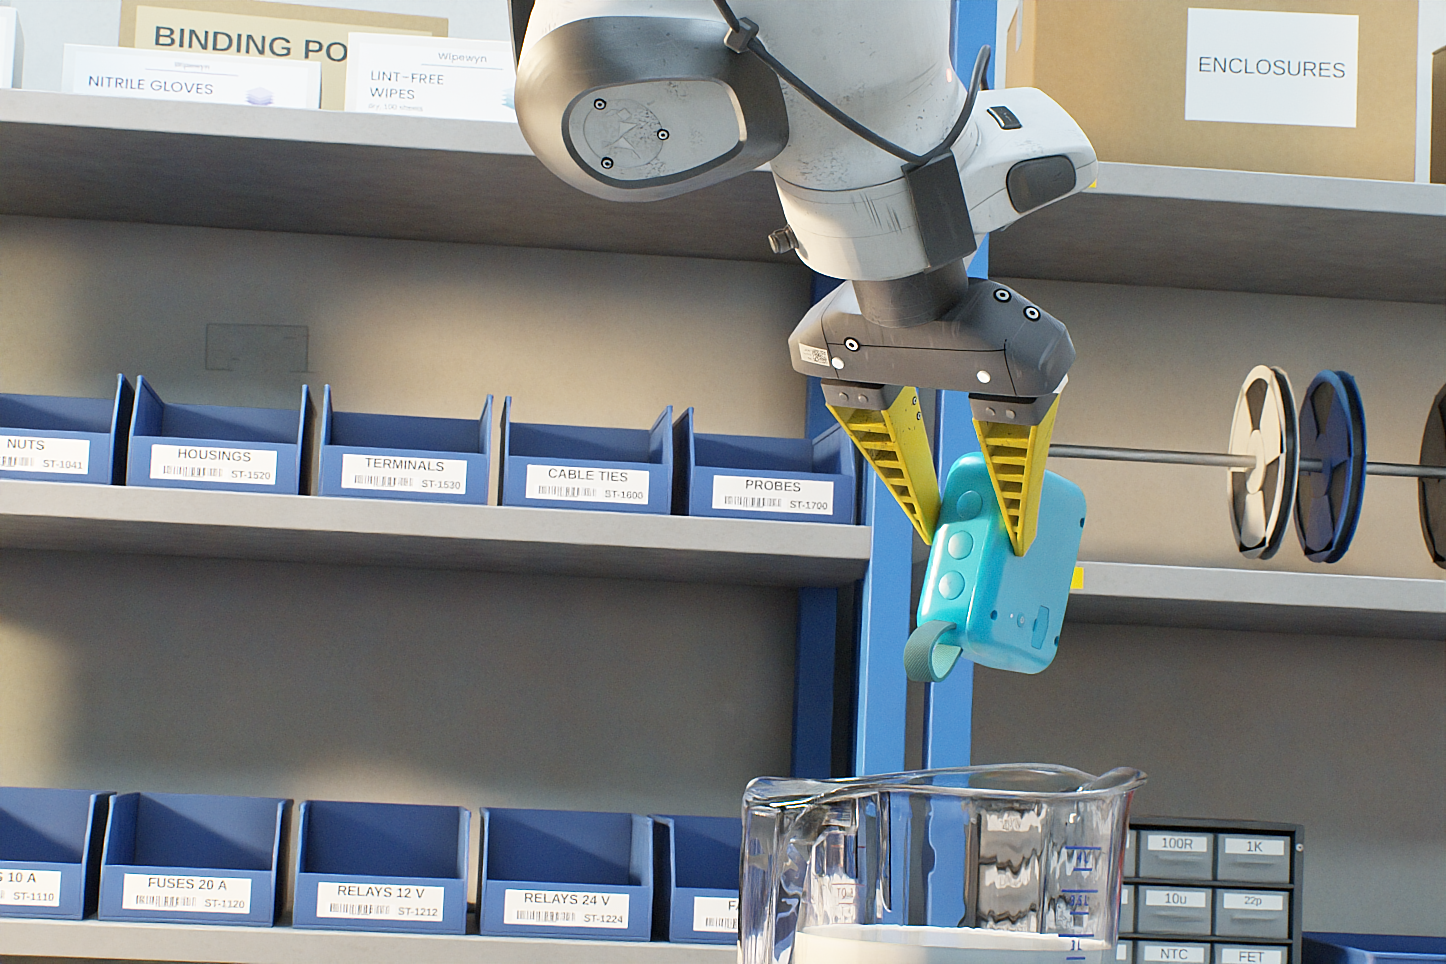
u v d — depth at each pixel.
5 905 2.355
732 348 2.894
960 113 1.205
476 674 2.837
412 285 2.865
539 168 2.476
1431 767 2.931
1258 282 2.881
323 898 2.378
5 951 2.320
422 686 2.830
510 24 1.258
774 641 2.871
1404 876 2.918
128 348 2.829
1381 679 2.934
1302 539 2.731
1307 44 2.582
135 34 2.676
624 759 2.844
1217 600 2.454
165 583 2.812
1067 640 2.903
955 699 2.420
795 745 2.821
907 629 2.421
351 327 2.855
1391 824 2.921
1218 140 2.574
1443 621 2.592
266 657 2.816
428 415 2.855
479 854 2.583
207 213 2.760
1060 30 2.583
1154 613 2.670
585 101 1.175
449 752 2.827
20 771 2.781
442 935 2.377
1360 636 2.914
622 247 2.844
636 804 2.842
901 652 2.419
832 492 2.464
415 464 2.419
